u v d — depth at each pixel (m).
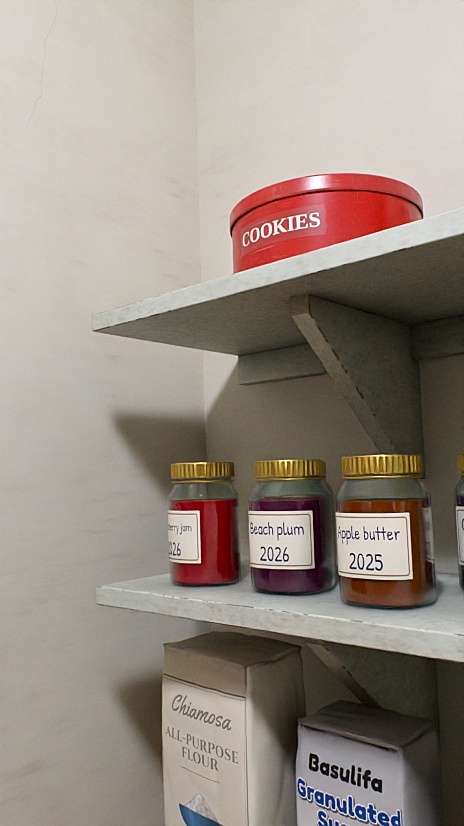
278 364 0.910
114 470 0.891
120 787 0.856
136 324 0.743
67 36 0.892
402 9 0.836
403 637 0.506
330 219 0.626
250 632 0.949
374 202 0.633
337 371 0.681
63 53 0.885
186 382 1.003
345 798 0.604
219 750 0.690
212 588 0.706
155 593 0.687
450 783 0.753
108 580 0.869
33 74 0.848
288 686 0.709
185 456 0.989
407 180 0.821
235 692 0.685
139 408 0.931
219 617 0.626
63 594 0.818
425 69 0.812
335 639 0.544
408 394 0.769
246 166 0.994
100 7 0.939
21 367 0.801
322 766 0.625
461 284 0.623
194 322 0.742
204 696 0.712
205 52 1.061
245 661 0.687
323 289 0.625
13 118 0.821
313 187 0.629
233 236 0.711
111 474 0.886
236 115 1.011
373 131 0.855
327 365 0.681
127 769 0.867
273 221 0.647
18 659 0.768
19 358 0.800
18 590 0.775
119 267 0.925
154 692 0.910
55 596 0.810
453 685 0.756
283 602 0.617
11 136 0.817
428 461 0.787
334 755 0.621
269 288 0.616
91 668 0.839
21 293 0.809
